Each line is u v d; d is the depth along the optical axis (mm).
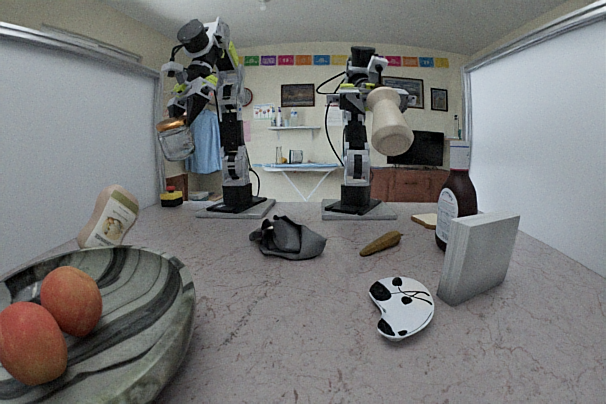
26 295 175
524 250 436
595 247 283
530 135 504
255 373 201
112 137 646
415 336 247
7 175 259
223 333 257
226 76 720
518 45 441
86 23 978
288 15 1974
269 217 748
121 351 172
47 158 387
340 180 3055
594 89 248
